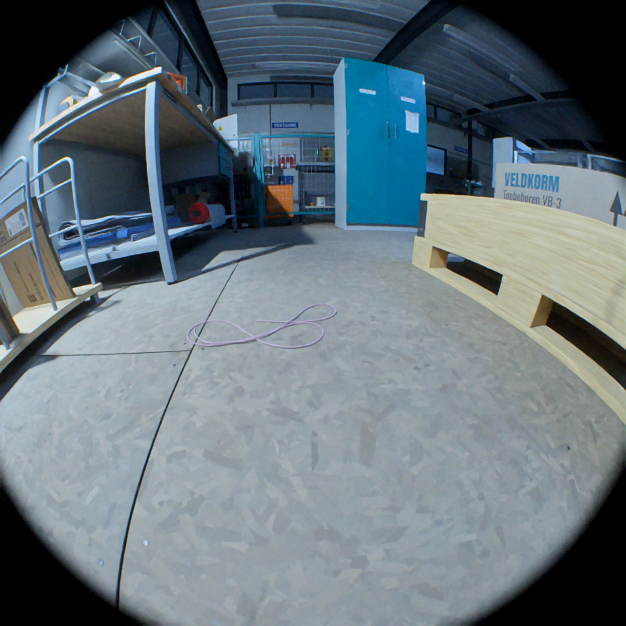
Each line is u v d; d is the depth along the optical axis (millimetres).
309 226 2566
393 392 350
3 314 301
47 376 336
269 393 358
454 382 356
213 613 86
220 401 339
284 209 2681
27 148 373
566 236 310
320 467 245
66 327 552
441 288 763
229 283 839
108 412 291
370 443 271
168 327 551
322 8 1475
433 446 254
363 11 1475
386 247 1419
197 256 1339
